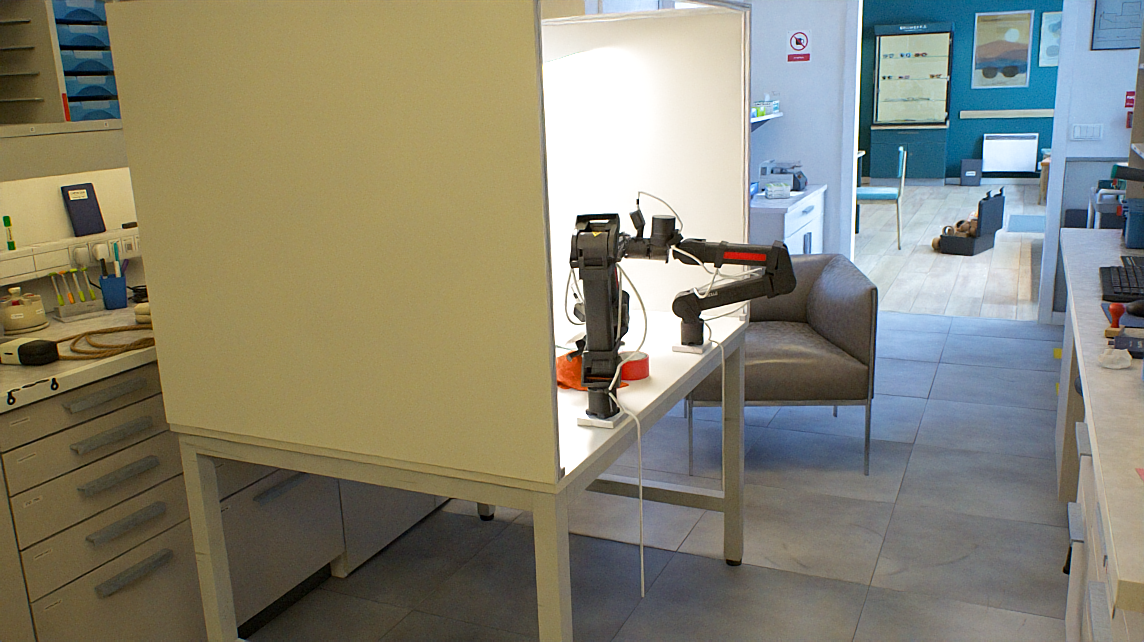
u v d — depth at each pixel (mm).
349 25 1691
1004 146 11935
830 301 3689
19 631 2001
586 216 1985
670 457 3881
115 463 2189
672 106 2801
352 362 1870
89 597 2151
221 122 1868
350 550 3008
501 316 1699
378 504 3127
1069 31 5222
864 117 12614
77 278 2580
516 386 1721
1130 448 1497
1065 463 3094
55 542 2063
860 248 8195
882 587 2852
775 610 2752
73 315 2556
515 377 1717
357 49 1696
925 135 12035
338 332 1868
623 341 2619
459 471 1829
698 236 2861
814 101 5871
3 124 2404
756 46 5936
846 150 5850
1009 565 2949
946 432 4032
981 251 7788
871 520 3276
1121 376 1836
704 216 2838
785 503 3431
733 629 2666
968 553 3030
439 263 1729
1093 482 1987
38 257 2545
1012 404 4332
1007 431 4017
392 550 3195
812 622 2686
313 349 1905
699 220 2848
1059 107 5327
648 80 2813
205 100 1872
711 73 2730
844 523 3262
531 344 1686
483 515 3382
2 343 2140
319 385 1921
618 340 2031
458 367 1765
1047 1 11451
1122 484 1372
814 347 3622
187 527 2397
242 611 2593
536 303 1662
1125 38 5131
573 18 2850
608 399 2010
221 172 1899
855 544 3116
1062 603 2732
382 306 1807
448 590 2930
